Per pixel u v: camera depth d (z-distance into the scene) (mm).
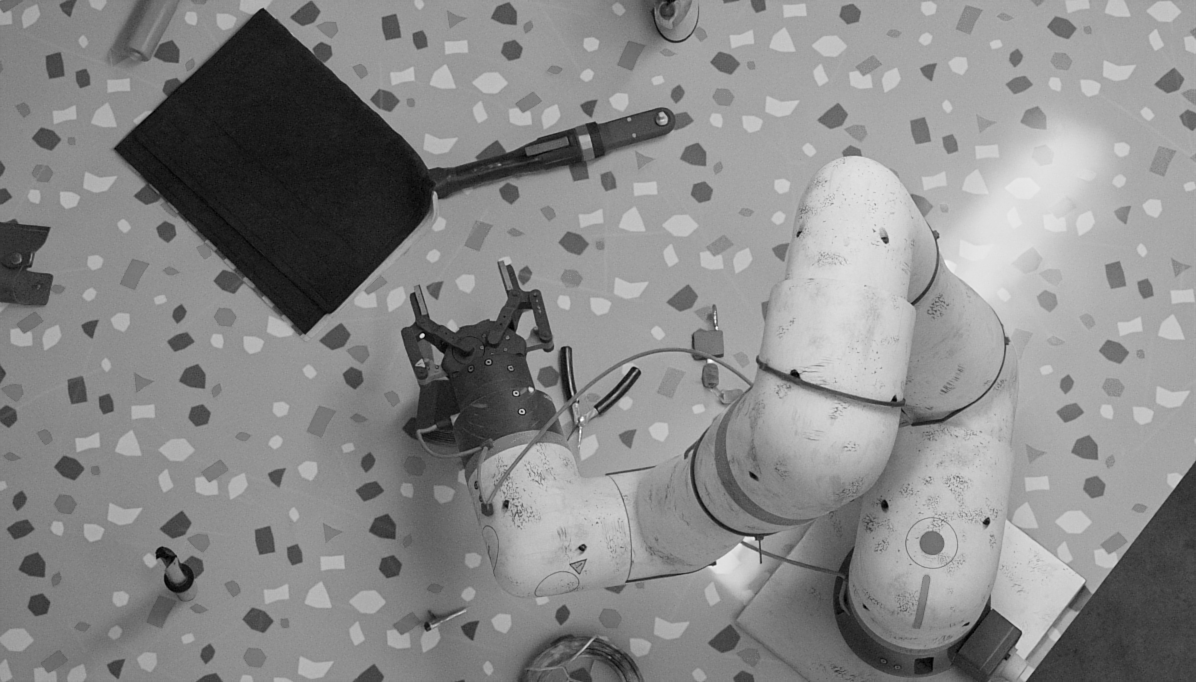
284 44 3652
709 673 3478
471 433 3324
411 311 3585
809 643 3471
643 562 3284
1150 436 3539
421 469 3539
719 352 3557
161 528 3525
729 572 3506
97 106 3652
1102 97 3641
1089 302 3579
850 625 3442
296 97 3638
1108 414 3546
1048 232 3601
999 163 3622
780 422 2886
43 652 3491
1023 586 3484
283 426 3553
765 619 3478
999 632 3402
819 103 3643
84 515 3530
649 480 3256
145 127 3631
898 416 2923
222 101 3638
